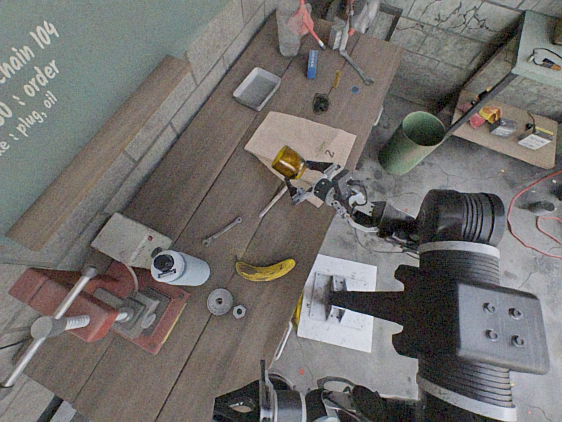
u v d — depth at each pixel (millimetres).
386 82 897
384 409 415
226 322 610
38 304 401
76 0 401
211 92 890
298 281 648
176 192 729
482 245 309
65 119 463
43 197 476
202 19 675
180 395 556
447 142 1836
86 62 454
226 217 705
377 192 1681
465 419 255
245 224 699
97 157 509
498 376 265
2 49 348
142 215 702
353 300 681
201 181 743
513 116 1606
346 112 846
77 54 435
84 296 417
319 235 692
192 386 563
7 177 417
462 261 310
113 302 532
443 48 1549
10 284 516
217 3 702
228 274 650
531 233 1602
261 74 886
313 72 870
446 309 280
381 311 513
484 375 263
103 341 591
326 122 829
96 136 527
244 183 744
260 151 768
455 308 269
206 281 643
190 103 807
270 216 709
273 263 663
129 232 552
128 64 532
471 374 267
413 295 353
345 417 418
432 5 1389
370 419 385
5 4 332
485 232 323
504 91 1608
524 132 1514
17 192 441
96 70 476
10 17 342
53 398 807
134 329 512
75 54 432
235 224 699
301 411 380
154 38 563
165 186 735
